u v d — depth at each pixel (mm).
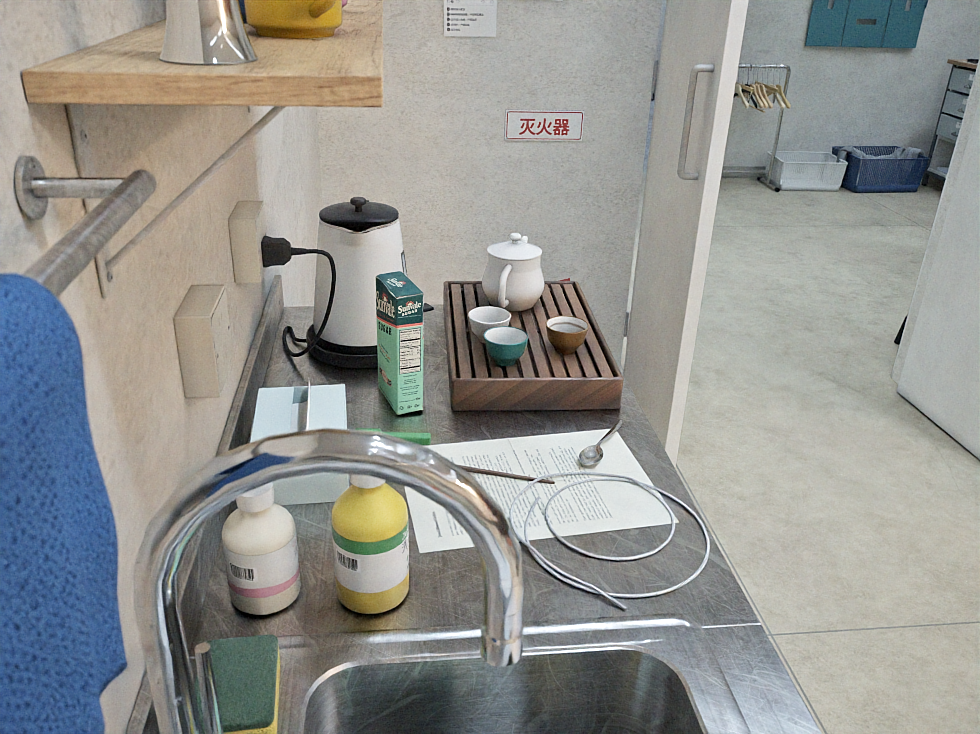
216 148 996
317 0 630
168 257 769
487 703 789
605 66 2462
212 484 413
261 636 733
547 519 945
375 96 491
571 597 839
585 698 800
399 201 2577
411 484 425
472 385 1147
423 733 794
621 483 1019
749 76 5673
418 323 1099
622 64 2465
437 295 2731
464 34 2376
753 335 3521
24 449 281
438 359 1309
